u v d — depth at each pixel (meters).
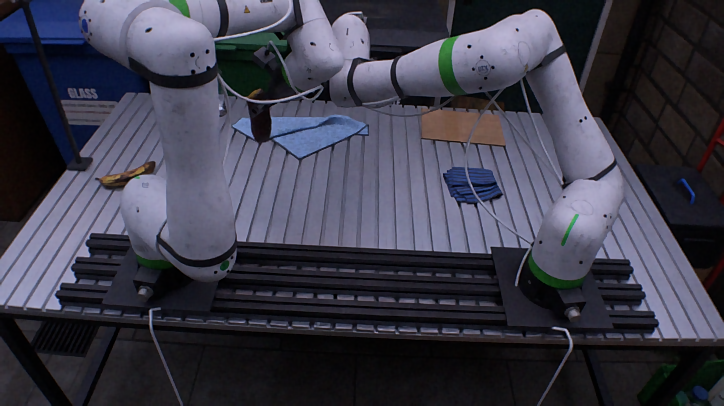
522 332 1.179
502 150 1.742
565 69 1.101
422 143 1.750
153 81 0.741
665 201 1.790
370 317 1.145
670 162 2.561
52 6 2.135
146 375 1.949
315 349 2.085
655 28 2.732
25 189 2.558
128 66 0.775
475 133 1.810
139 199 1.022
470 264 1.273
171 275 1.135
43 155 2.684
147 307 1.114
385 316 1.141
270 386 1.946
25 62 2.069
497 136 1.802
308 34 1.104
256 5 1.011
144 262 1.110
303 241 1.378
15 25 1.986
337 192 1.526
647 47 2.814
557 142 1.170
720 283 2.126
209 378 1.957
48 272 1.230
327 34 1.117
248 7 0.995
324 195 1.512
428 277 1.230
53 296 1.175
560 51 1.091
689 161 2.396
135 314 1.151
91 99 2.196
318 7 1.123
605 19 2.730
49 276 1.221
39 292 1.181
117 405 1.844
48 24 1.991
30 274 1.222
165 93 0.746
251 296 1.161
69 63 2.074
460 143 1.762
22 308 1.150
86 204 1.433
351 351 2.087
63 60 2.064
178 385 1.925
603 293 1.212
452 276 1.306
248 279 1.201
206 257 0.937
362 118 1.858
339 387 1.958
